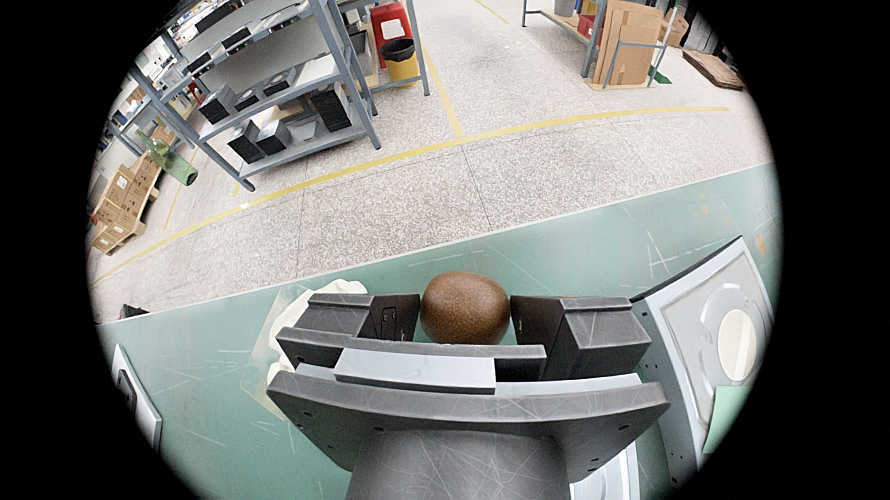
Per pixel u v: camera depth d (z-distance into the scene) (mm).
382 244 1149
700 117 1247
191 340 213
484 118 1438
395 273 215
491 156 1291
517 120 1393
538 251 205
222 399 181
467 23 2209
